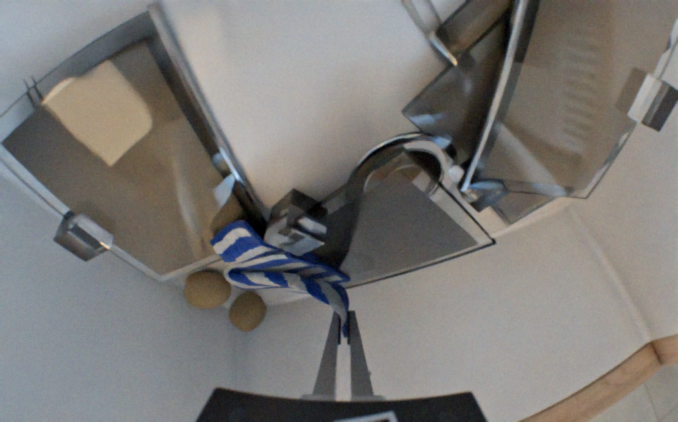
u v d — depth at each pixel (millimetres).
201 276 207
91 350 119
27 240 95
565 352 181
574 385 157
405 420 64
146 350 168
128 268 182
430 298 272
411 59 103
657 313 128
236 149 128
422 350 241
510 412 171
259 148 131
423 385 219
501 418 171
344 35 91
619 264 185
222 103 105
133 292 179
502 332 222
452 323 248
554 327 200
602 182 194
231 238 155
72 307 117
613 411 180
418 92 118
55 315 102
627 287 174
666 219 116
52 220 118
